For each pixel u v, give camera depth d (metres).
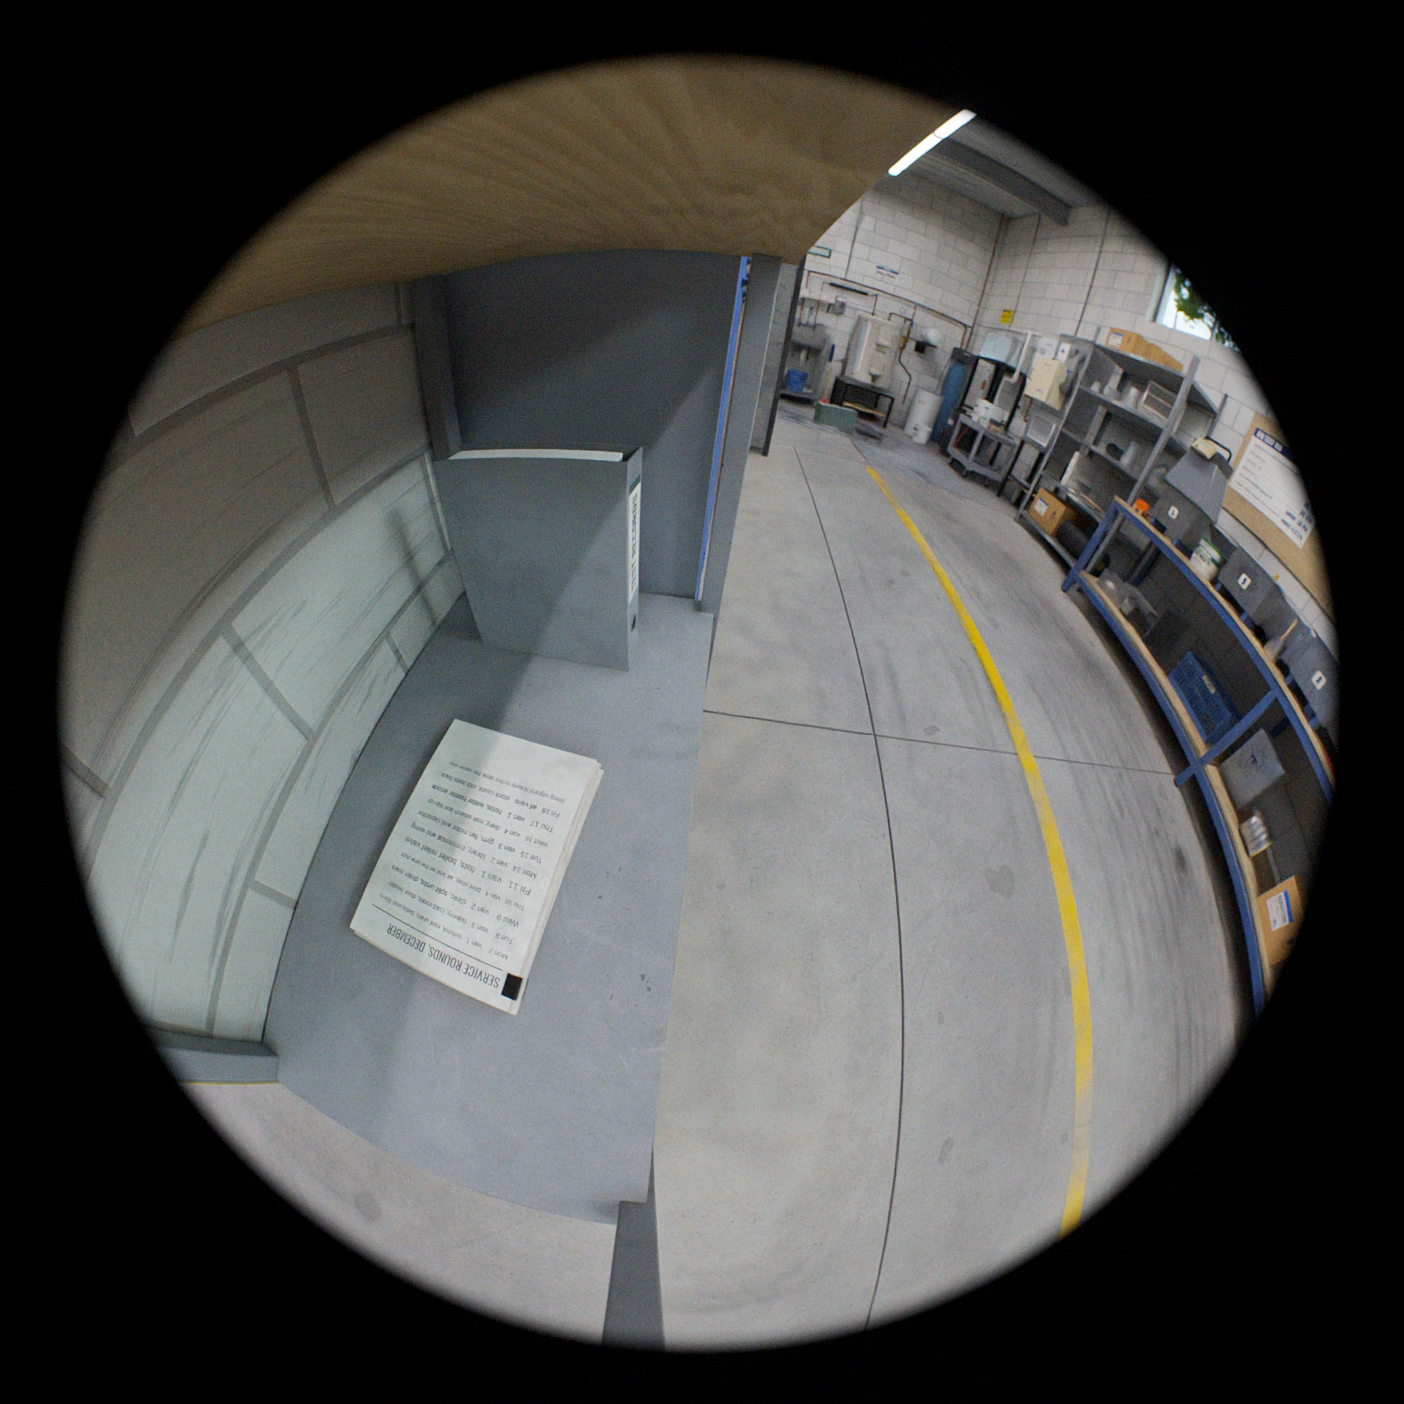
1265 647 0.546
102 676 0.084
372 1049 0.244
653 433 0.525
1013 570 1.832
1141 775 0.997
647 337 0.413
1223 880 0.677
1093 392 1.415
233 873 0.229
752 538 1.532
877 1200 0.328
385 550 0.460
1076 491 1.837
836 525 1.725
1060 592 1.819
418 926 0.326
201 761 0.201
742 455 0.489
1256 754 0.640
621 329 0.404
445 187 0.076
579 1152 0.228
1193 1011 0.403
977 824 0.844
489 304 0.358
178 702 0.172
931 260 2.442
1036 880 0.749
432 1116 0.217
